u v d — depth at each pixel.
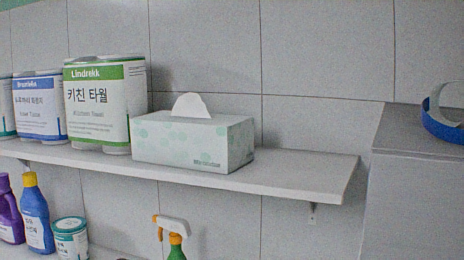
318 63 0.835
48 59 1.215
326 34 0.809
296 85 0.872
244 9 0.881
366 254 0.443
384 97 0.783
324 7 0.795
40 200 1.198
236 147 0.763
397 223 0.416
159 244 1.179
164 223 0.957
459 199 0.374
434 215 0.392
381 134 0.492
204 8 0.927
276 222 0.980
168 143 0.803
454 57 0.685
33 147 1.031
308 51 0.838
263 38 0.879
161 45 1.008
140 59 0.882
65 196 1.331
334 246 0.920
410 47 0.728
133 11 1.022
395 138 0.469
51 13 1.164
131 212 1.200
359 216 0.873
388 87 0.773
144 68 0.902
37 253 1.245
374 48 0.767
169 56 1.006
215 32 0.930
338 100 0.834
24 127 1.081
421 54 0.720
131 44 1.051
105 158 0.893
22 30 1.247
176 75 1.010
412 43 0.724
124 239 1.245
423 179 0.391
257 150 0.909
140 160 0.854
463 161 0.367
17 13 1.242
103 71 0.864
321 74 0.838
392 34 0.740
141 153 0.848
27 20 1.224
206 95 0.985
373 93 0.793
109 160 0.875
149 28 1.012
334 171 0.739
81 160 0.884
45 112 1.013
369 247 0.439
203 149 0.762
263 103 0.920
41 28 1.200
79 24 1.120
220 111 0.978
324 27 0.807
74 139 0.973
